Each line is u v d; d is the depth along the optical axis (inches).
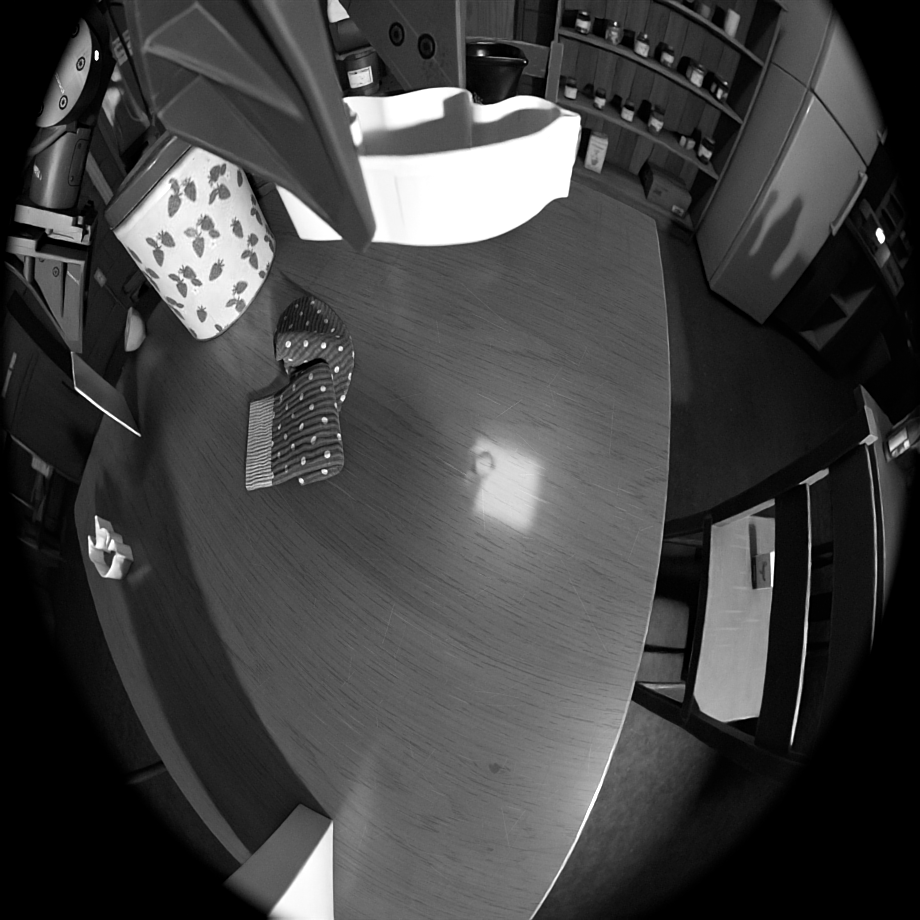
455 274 10.90
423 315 10.11
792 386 38.90
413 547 6.99
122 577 4.99
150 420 8.31
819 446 6.73
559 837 3.08
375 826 3.37
